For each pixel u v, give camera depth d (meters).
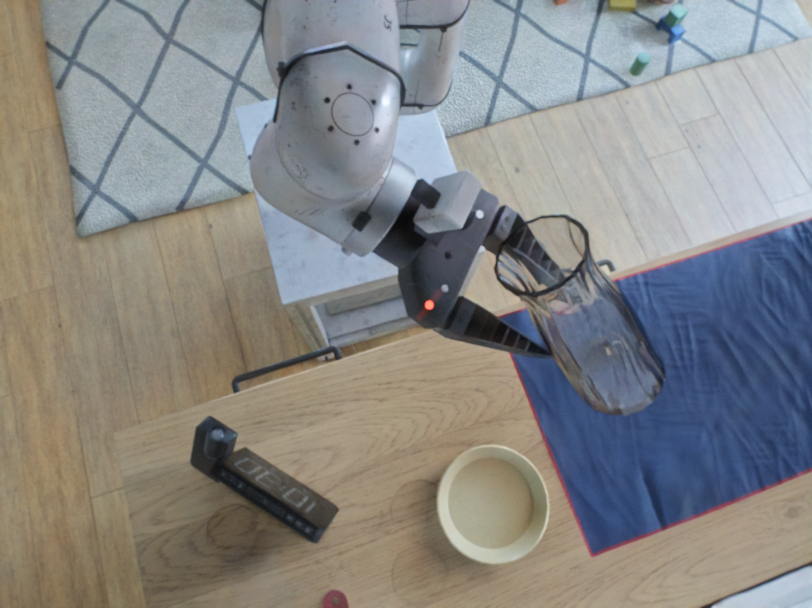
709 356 0.780
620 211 1.533
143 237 1.463
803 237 0.839
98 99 1.567
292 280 0.889
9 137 1.534
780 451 0.746
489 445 0.714
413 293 0.402
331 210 0.368
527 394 0.756
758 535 0.715
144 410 1.336
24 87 1.582
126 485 0.706
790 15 1.739
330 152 0.313
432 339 0.774
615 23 1.707
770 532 0.716
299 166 0.325
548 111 1.619
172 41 1.632
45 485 1.280
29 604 1.209
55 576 1.227
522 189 1.542
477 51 1.659
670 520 0.715
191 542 0.689
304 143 0.315
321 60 0.314
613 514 0.715
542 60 1.658
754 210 1.549
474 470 0.720
